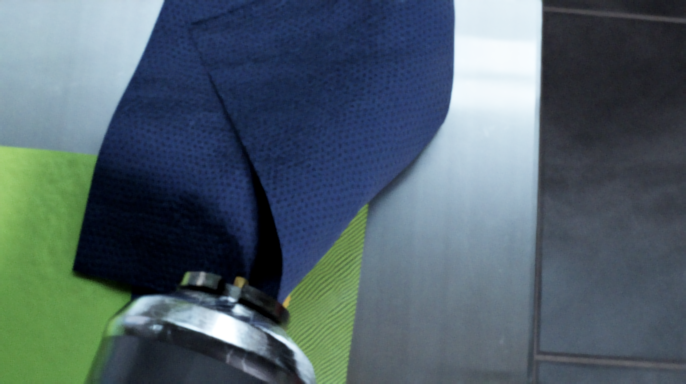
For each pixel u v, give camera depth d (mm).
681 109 1391
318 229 455
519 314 475
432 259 481
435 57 489
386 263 480
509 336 472
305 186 456
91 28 511
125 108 484
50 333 468
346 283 477
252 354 402
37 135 495
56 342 467
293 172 459
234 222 467
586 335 1304
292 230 450
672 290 1321
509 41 512
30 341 467
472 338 471
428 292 477
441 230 485
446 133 498
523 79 507
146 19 513
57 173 489
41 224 482
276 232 472
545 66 1405
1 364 463
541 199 1353
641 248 1336
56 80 503
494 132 499
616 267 1329
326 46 494
